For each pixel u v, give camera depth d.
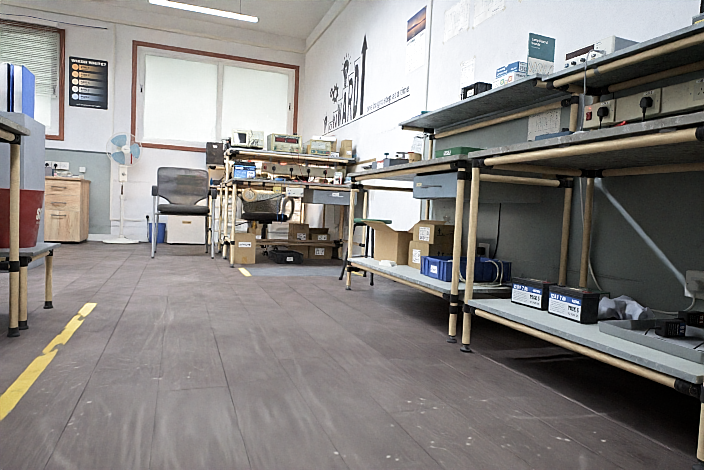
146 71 6.039
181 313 2.194
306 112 6.544
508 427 1.155
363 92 4.521
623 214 1.854
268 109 6.570
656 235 1.725
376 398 1.296
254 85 6.483
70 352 1.565
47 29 5.531
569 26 2.137
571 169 1.906
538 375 1.552
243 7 5.694
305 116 6.590
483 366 1.619
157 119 6.120
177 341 1.746
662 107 1.613
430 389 1.382
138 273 3.357
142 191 6.059
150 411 1.151
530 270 2.332
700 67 1.547
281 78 6.604
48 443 0.980
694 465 0.994
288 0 5.446
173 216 5.770
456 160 1.878
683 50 1.478
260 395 1.280
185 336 1.817
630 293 1.817
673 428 1.193
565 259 2.076
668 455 1.052
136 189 6.033
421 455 1.001
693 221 1.603
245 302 2.514
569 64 1.809
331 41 5.531
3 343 1.628
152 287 2.830
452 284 1.895
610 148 1.204
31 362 1.454
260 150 4.280
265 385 1.354
